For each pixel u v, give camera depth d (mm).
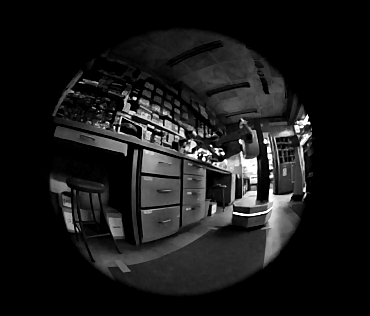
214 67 1482
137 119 1200
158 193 808
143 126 1202
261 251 319
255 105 2366
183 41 855
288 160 2081
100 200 456
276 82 1058
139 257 440
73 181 301
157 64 1476
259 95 1881
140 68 1422
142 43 795
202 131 2365
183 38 774
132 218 638
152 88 1339
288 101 1266
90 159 795
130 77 1079
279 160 2365
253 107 2494
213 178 2578
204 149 2799
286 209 815
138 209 678
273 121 2384
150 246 631
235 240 642
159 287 178
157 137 1362
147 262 399
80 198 722
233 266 298
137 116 1137
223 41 679
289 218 519
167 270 342
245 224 810
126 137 631
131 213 649
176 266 391
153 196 770
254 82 1510
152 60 1337
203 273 301
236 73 1471
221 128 3423
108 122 905
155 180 803
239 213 931
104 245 423
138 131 1043
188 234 927
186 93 2002
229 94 2266
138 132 1041
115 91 902
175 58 1323
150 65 1477
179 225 956
